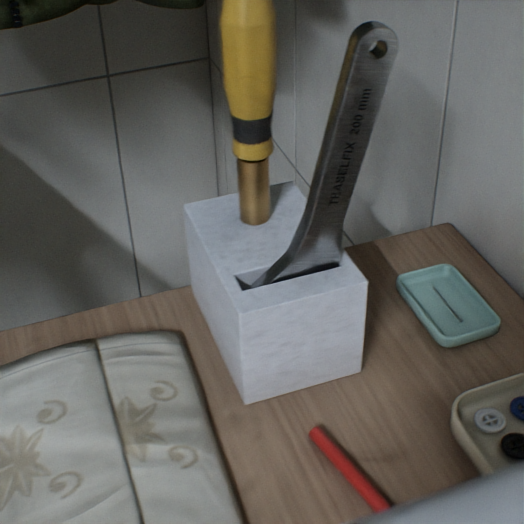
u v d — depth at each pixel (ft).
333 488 1.384
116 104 4.012
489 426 1.459
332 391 1.566
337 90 1.312
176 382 1.537
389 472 1.407
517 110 1.677
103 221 4.385
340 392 1.563
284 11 2.867
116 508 1.281
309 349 1.511
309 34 2.693
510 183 1.766
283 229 1.595
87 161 4.140
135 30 3.823
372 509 1.347
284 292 1.441
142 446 1.391
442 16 1.869
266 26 1.347
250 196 1.567
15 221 4.193
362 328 1.528
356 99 1.303
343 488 1.383
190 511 1.290
